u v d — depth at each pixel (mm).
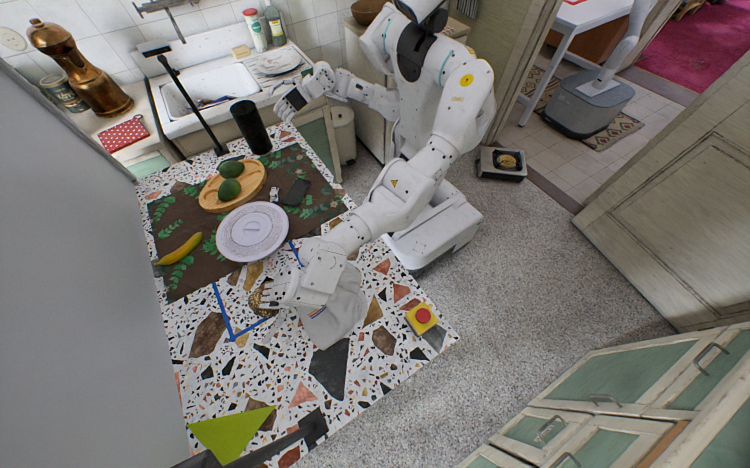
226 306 806
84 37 1151
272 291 576
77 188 744
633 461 569
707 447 508
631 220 1451
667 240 1328
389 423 1256
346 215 968
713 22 3210
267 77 1321
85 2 1084
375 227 590
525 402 1279
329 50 1718
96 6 1106
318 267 519
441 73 648
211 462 137
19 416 371
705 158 1111
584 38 2537
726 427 523
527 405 1201
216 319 787
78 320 533
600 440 703
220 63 1400
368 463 1182
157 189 1071
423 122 851
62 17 1082
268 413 652
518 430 1044
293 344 742
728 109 1009
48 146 724
